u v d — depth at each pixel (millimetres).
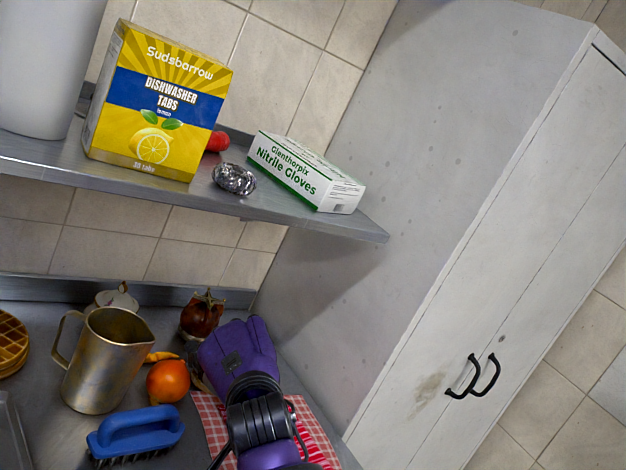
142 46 663
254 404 755
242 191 828
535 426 1591
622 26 1551
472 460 1723
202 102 733
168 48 678
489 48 1003
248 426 732
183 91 714
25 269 1058
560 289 1359
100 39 914
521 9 965
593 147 1072
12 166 608
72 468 793
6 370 874
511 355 1417
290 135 1228
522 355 1458
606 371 1469
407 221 1092
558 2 1478
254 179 847
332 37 1153
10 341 907
